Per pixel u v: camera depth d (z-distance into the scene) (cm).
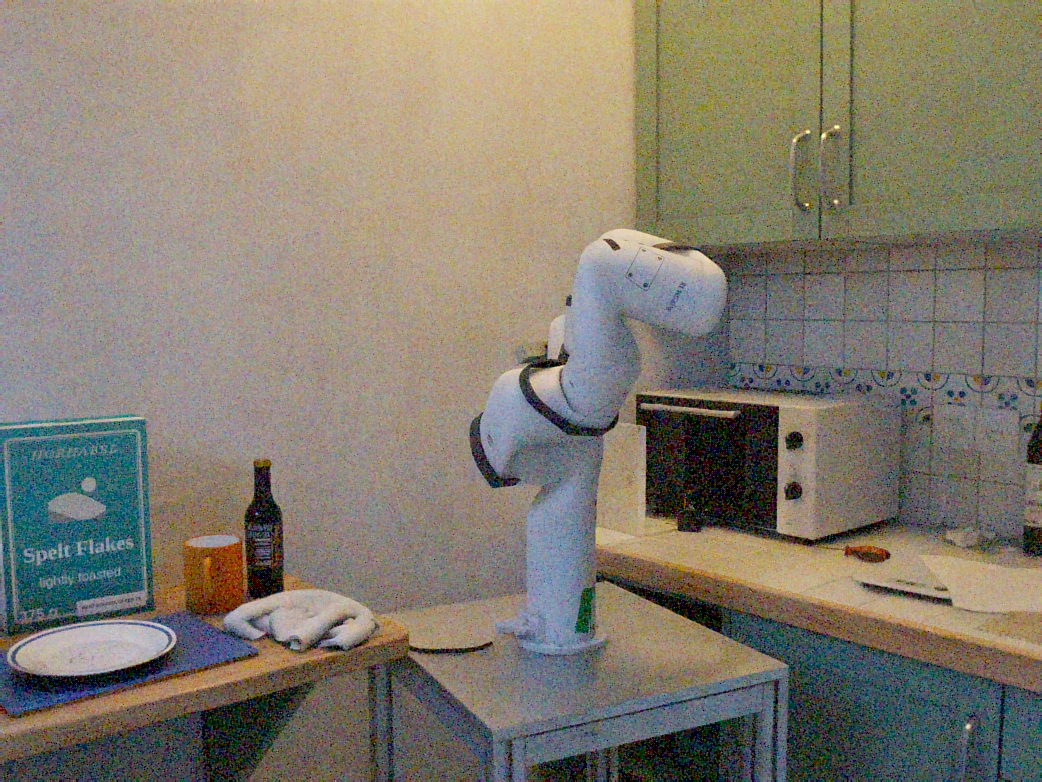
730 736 164.4
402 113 172.8
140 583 137.3
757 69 184.5
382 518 175.5
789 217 180.6
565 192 198.2
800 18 175.8
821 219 175.5
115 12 140.7
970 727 129.6
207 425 153.8
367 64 167.7
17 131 133.5
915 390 198.1
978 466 189.3
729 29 188.7
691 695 120.9
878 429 190.8
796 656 153.5
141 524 136.8
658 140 204.1
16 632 128.2
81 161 139.2
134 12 142.4
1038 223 147.1
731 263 230.9
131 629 125.0
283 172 159.2
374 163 169.9
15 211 134.1
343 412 169.2
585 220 202.2
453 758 189.1
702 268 113.5
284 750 165.8
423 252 177.5
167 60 146.0
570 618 133.4
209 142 151.1
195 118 149.4
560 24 194.6
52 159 136.7
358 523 172.4
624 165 208.3
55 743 101.5
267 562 144.1
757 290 225.8
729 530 195.0
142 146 144.6
